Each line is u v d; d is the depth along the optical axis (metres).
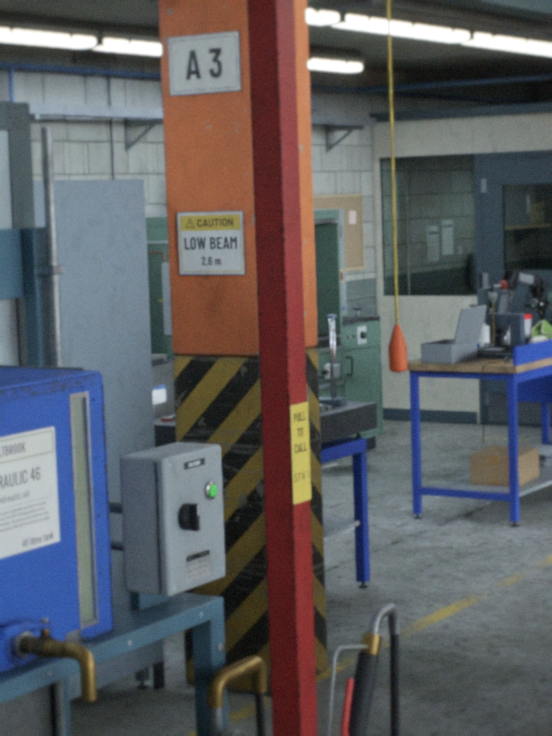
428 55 12.461
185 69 6.068
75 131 10.280
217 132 6.028
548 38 9.781
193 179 6.104
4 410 2.379
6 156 2.955
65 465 2.496
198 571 2.705
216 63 5.995
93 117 10.240
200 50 6.026
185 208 6.136
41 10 8.735
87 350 5.905
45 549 2.462
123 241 6.064
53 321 2.900
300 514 3.430
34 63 9.945
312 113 12.624
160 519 2.636
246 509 6.126
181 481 2.661
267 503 3.436
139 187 6.136
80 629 2.530
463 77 14.757
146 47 9.740
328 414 7.413
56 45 10.110
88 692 2.345
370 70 13.355
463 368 9.140
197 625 2.791
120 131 10.657
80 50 10.263
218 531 2.752
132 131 10.762
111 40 9.473
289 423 3.389
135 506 2.659
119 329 6.056
